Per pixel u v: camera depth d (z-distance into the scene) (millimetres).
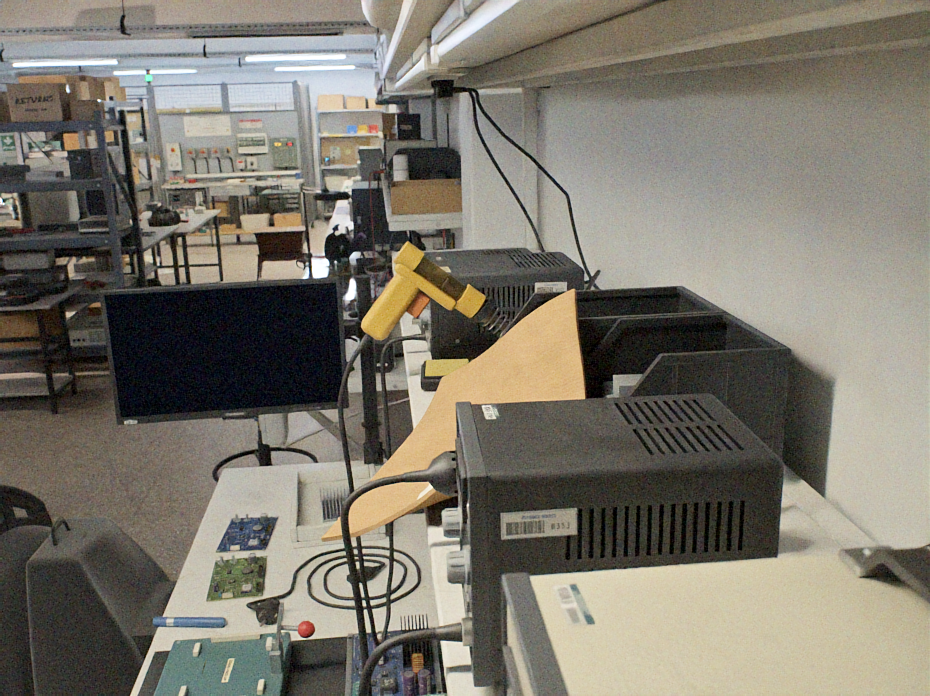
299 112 12415
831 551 673
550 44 876
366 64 14542
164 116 12239
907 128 650
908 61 645
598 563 498
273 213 13388
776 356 756
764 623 295
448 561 523
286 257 9687
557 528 491
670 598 312
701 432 540
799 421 845
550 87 1936
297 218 12410
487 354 957
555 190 1942
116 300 1878
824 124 769
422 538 1818
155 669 1412
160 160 12391
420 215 2792
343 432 1116
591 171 1609
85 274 9032
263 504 1994
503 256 1248
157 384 1937
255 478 2136
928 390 641
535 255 1249
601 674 271
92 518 1682
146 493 4444
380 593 1617
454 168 3238
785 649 281
